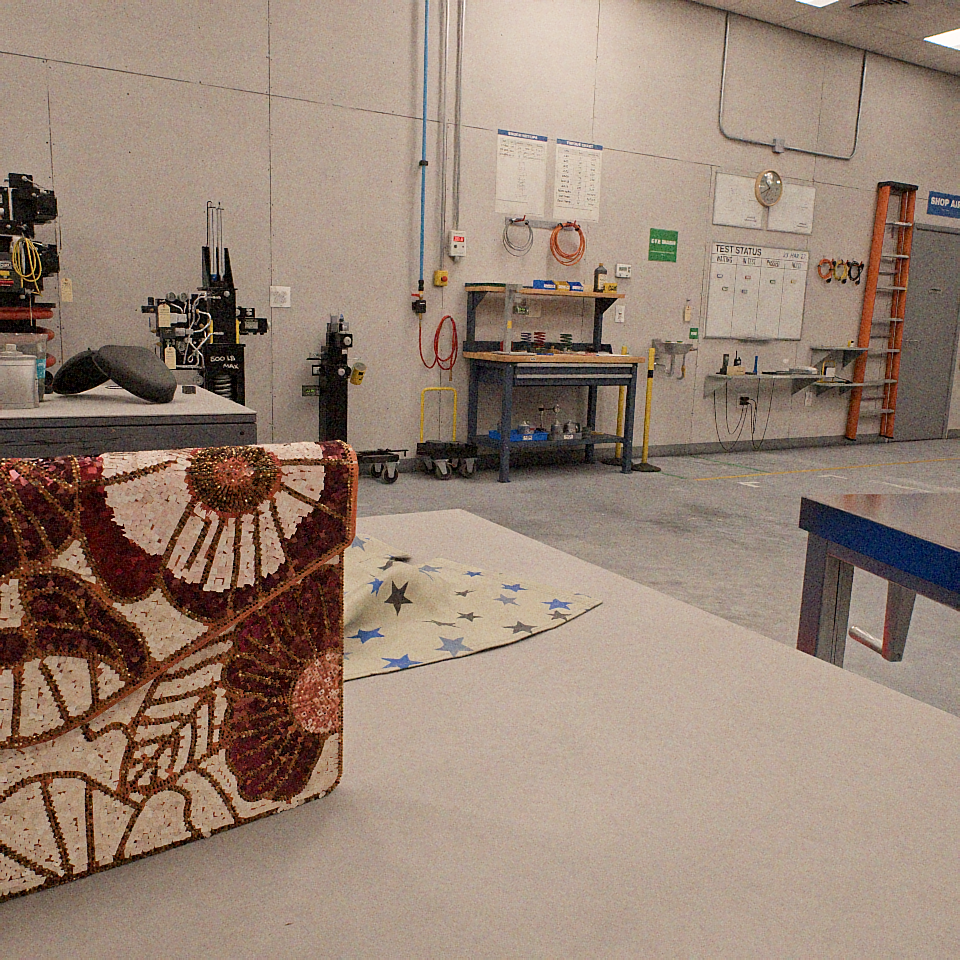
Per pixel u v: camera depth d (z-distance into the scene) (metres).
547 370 6.000
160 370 2.006
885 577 0.898
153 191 5.093
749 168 7.342
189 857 0.343
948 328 9.085
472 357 6.145
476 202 6.139
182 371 5.350
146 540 0.311
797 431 8.207
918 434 9.145
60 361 5.006
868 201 8.141
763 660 0.568
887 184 8.050
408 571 0.624
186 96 5.092
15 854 0.313
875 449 8.335
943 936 0.313
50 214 4.240
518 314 6.469
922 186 8.484
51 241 4.879
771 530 4.827
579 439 6.333
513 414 6.600
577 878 0.339
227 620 0.338
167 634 0.325
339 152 5.596
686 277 7.208
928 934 0.314
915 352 8.882
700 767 0.427
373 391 6.001
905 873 0.349
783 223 7.643
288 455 0.339
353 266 5.774
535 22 6.123
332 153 5.575
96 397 2.063
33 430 1.689
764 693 0.517
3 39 4.606
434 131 5.892
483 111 6.044
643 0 6.533
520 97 6.166
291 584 0.350
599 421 7.019
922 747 0.456
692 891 0.333
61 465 0.294
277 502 0.337
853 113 7.841
